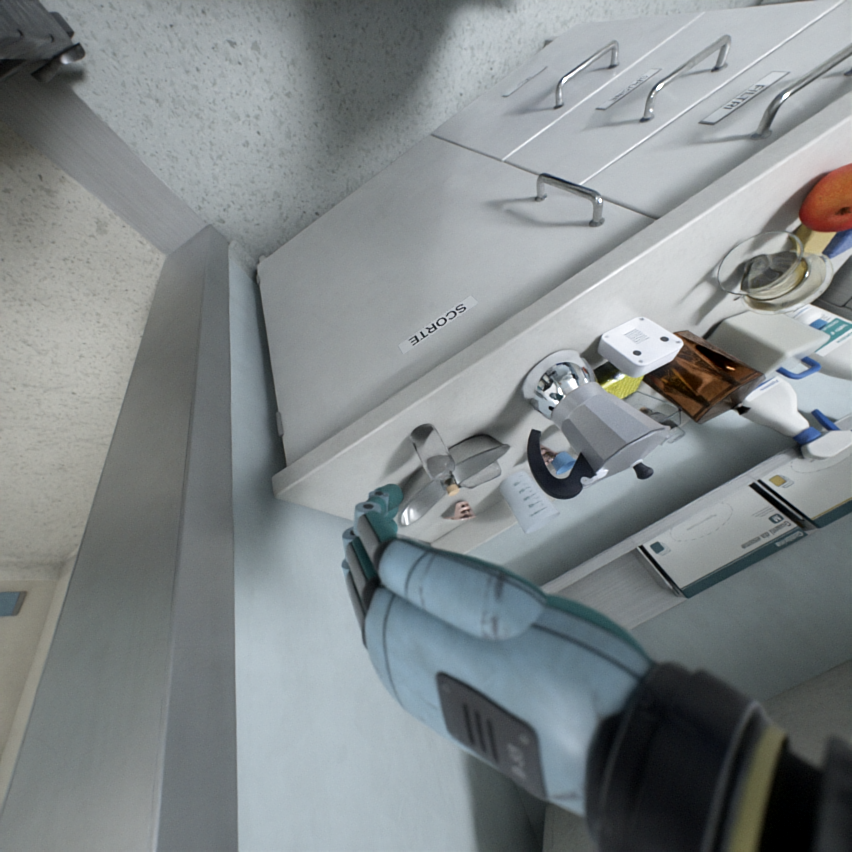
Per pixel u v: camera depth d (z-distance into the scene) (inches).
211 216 32.83
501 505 32.26
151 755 7.94
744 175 13.14
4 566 54.18
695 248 14.54
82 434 44.34
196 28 24.32
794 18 17.97
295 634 13.63
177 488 12.94
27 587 55.21
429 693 4.82
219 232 33.98
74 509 53.39
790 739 16.53
